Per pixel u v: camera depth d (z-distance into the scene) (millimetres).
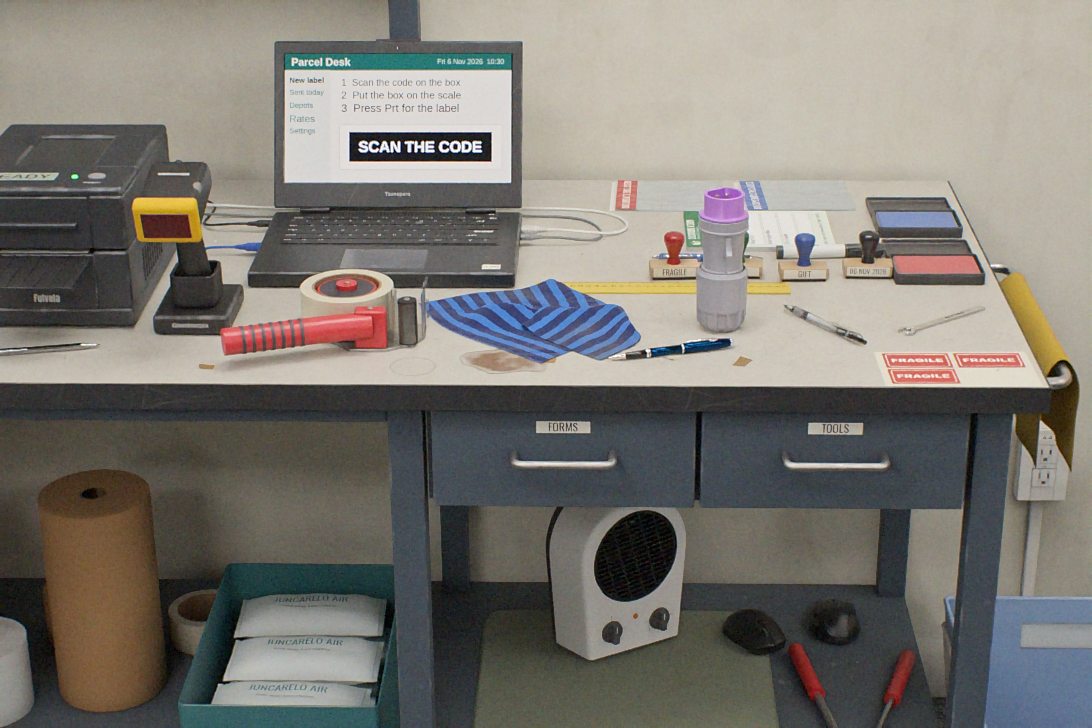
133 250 2355
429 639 2387
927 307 2408
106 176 2336
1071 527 3082
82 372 2253
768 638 2894
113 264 2334
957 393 2195
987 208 2885
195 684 2585
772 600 3043
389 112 2672
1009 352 2279
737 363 2257
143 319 2396
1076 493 3059
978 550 2315
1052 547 3096
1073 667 2868
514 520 3109
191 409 2281
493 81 2667
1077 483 3052
